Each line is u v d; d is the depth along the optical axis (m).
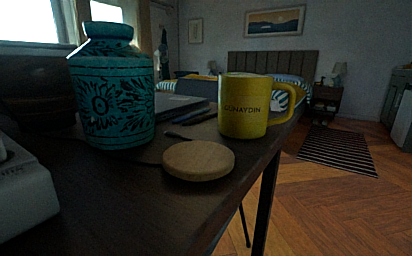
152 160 0.225
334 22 3.050
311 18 3.208
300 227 1.035
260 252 0.539
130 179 0.188
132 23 3.502
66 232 0.127
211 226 0.143
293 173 1.562
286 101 1.747
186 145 0.234
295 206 1.193
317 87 3.062
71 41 2.921
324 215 1.120
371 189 1.361
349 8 2.901
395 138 2.161
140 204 0.154
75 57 0.210
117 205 0.153
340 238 0.966
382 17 2.721
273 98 1.788
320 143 2.167
